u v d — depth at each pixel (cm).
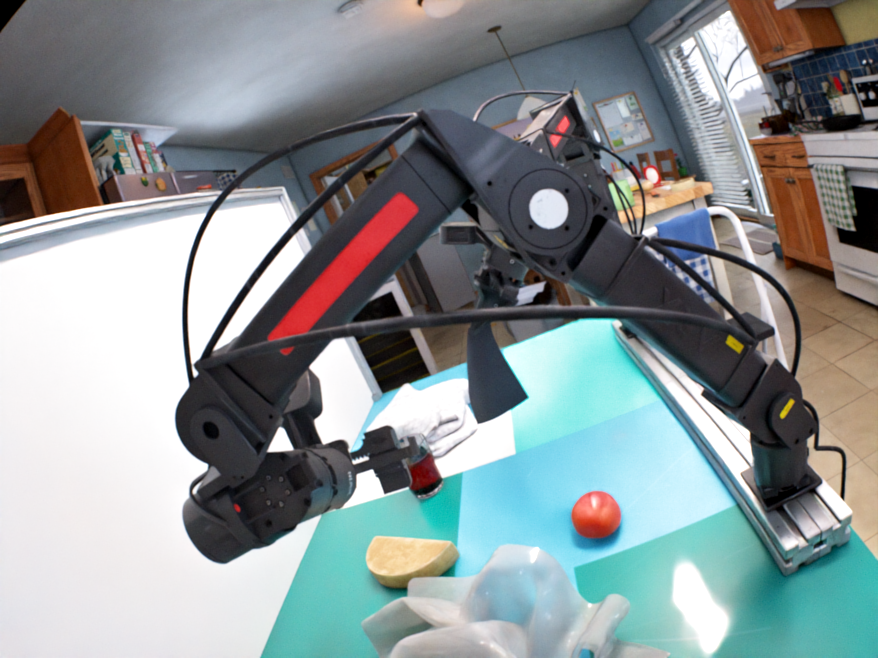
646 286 31.9
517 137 500.8
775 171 241.9
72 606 32.1
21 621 25.5
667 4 336.5
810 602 31.7
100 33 119.2
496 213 27.7
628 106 478.9
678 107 445.0
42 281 41.1
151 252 63.1
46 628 27.9
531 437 82.0
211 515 32.4
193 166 315.2
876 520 98.0
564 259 30.5
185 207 73.7
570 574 50.5
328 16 218.9
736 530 44.4
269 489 33.8
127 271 56.9
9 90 106.1
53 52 107.9
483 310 21.7
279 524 33.4
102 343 49.2
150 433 53.1
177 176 181.5
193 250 33.8
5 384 33.3
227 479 31.1
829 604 30.2
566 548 54.6
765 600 34.9
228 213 89.3
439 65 413.8
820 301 222.3
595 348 104.4
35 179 133.8
